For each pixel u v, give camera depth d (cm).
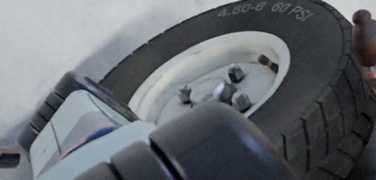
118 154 22.0
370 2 175.0
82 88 55.0
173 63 100.8
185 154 20.3
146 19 124.7
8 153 103.7
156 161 20.5
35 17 108.7
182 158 20.2
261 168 19.6
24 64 108.3
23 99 109.0
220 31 102.2
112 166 21.7
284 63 90.0
